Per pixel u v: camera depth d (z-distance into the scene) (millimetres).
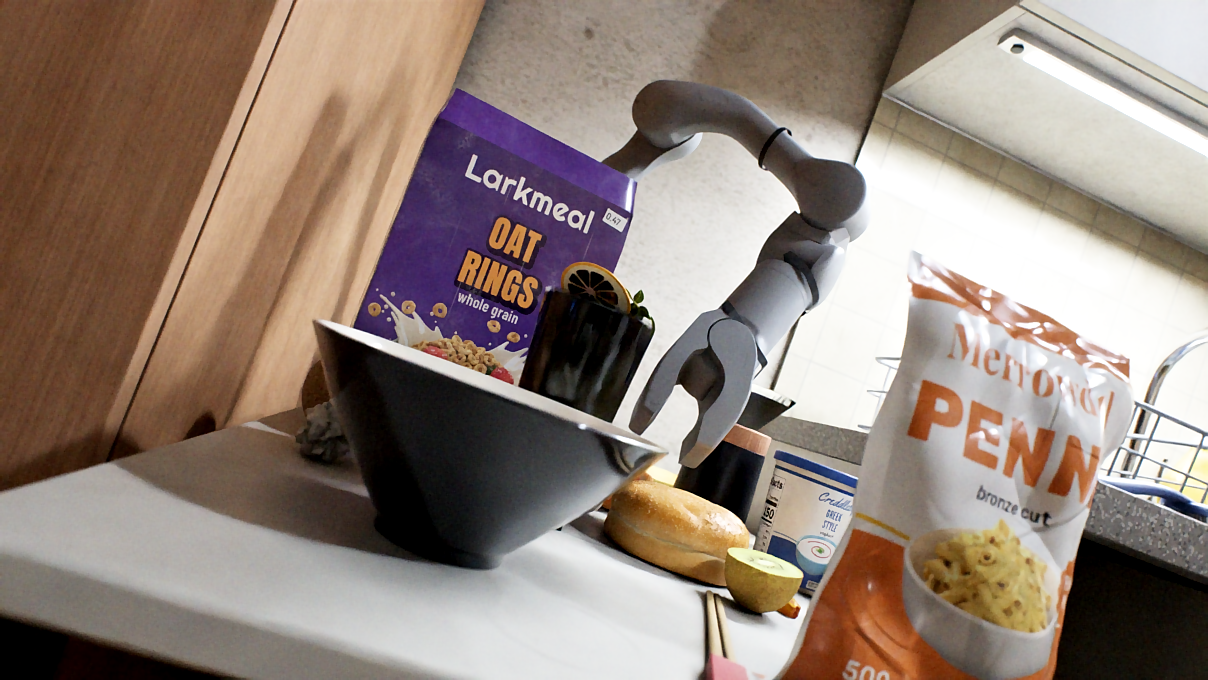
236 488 320
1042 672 317
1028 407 329
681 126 768
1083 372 345
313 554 276
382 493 315
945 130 1139
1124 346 1204
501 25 1024
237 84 391
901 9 1132
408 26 662
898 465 312
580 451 287
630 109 1059
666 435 1078
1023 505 325
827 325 1109
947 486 309
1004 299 350
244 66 392
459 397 268
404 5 625
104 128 380
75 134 378
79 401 381
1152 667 728
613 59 1053
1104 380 345
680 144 799
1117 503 504
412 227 555
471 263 574
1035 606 314
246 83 393
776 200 1102
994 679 309
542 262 595
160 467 310
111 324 383
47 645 222
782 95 1100
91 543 216
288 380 719
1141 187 1114
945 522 310
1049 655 320
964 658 311
